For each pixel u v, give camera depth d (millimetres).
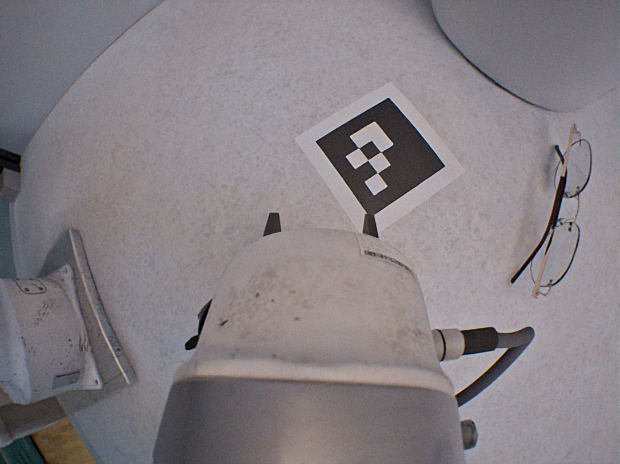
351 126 188
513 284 156
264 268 75
